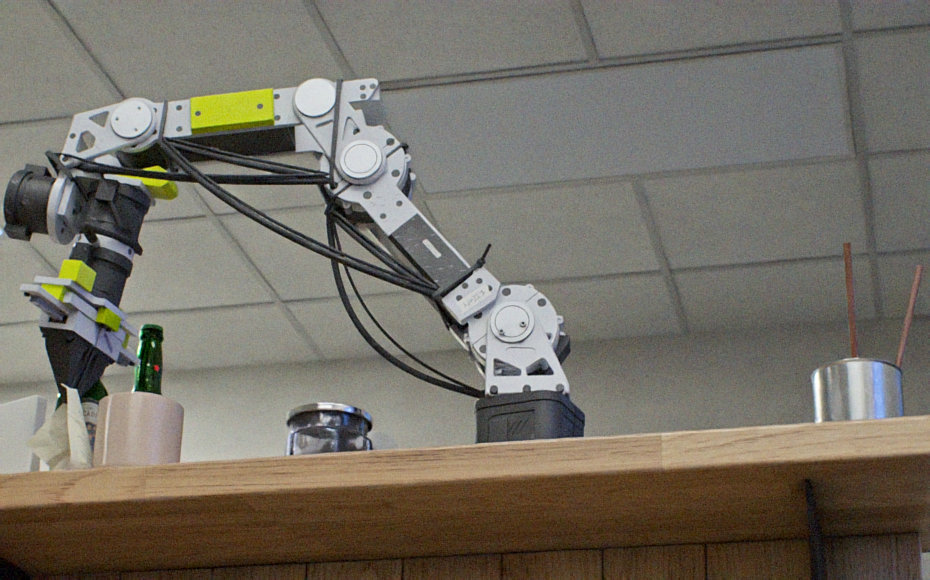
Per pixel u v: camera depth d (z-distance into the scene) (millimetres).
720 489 1673
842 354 6185
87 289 1872
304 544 1846
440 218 5634
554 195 5486
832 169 5309
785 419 6148
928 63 4801
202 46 4809
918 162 5262
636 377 6323
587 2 4590
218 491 1726
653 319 6251
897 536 1769
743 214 5566
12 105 5097
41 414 1920
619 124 5095
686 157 5249
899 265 5846
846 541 1779
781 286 6001
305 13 4662
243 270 5987
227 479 1728
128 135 1933
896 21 4633
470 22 4681
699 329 6315
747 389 6217
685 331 6315
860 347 6179
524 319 1811
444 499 1715
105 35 4773
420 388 6493
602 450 1654
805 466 1615
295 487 1709
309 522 1784
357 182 1890
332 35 4749
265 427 6576
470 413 6415
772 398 6185
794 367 6207
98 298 1892
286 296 6156
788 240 5710
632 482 1662
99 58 4872
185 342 6513
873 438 1601
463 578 1853
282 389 6615
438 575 1861
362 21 4688
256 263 5939
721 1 4573
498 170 5341
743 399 6207
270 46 4802
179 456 1829
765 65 4812
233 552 1875
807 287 6003
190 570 1925
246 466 1728
